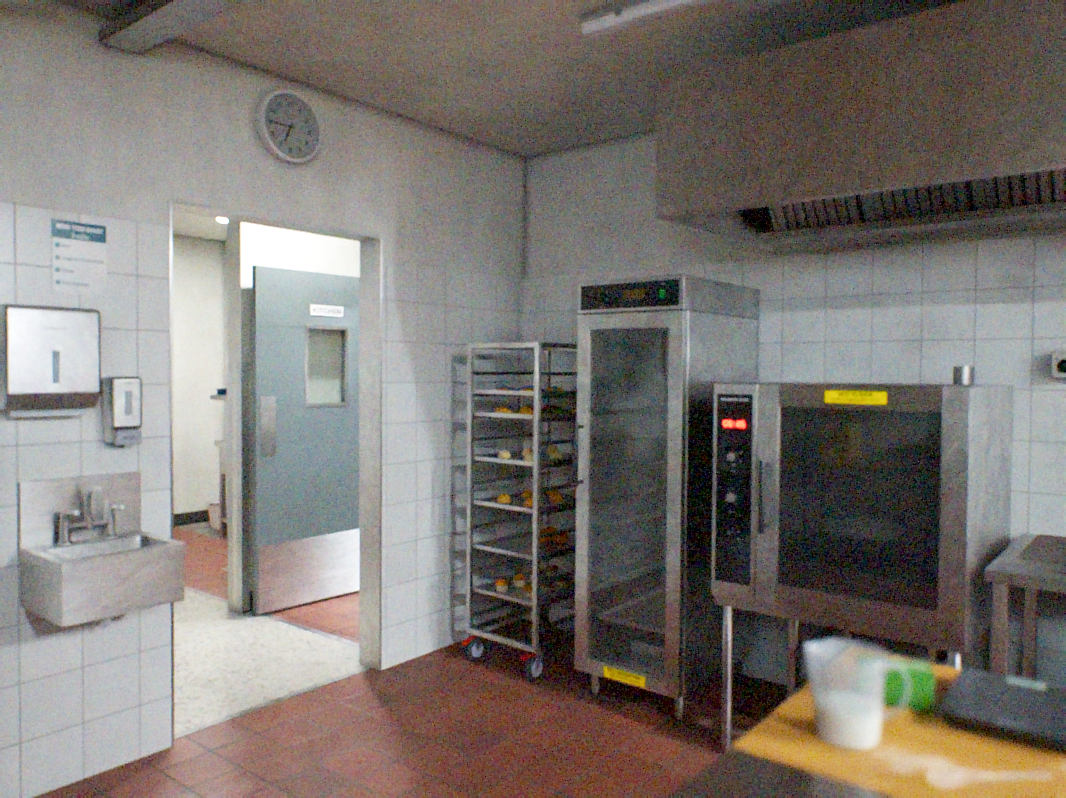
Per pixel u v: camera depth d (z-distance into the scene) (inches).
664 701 141.67
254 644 169.62
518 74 133.76
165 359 121.24
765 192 105.89
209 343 305.25
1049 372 122.72
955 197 123.33
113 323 115.24
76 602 99.55
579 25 114.70
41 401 104.07
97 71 112.80
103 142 113.63
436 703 140.13
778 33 116.92
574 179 177.24
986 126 89.86
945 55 92.31
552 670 156.02
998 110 89.10
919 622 102.55
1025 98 87.49
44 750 109.45
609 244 171.83
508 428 183.23
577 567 140.41
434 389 164.87
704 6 108.49
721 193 109.76
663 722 133.15
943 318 131.73
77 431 111.81
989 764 49.72
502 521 166.39
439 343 165.68
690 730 130.24
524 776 115.05
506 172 180.72
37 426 107.90
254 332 186.48
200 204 124.98
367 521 156.58
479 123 160.30
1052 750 51.16
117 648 116.69
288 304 192.33
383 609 155.60
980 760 50.23
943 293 131.67
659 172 115.66
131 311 117.17
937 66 92.85
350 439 206.77
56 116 108.85
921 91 93.95
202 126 124.95
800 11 109.78
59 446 110.06
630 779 114.41
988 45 89.60
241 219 134.35
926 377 133.47
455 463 170.12
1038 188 116.64
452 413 169.09
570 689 146.74
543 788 111.77
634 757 120.97
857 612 107.32
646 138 165.78
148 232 118.83
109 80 114.07
